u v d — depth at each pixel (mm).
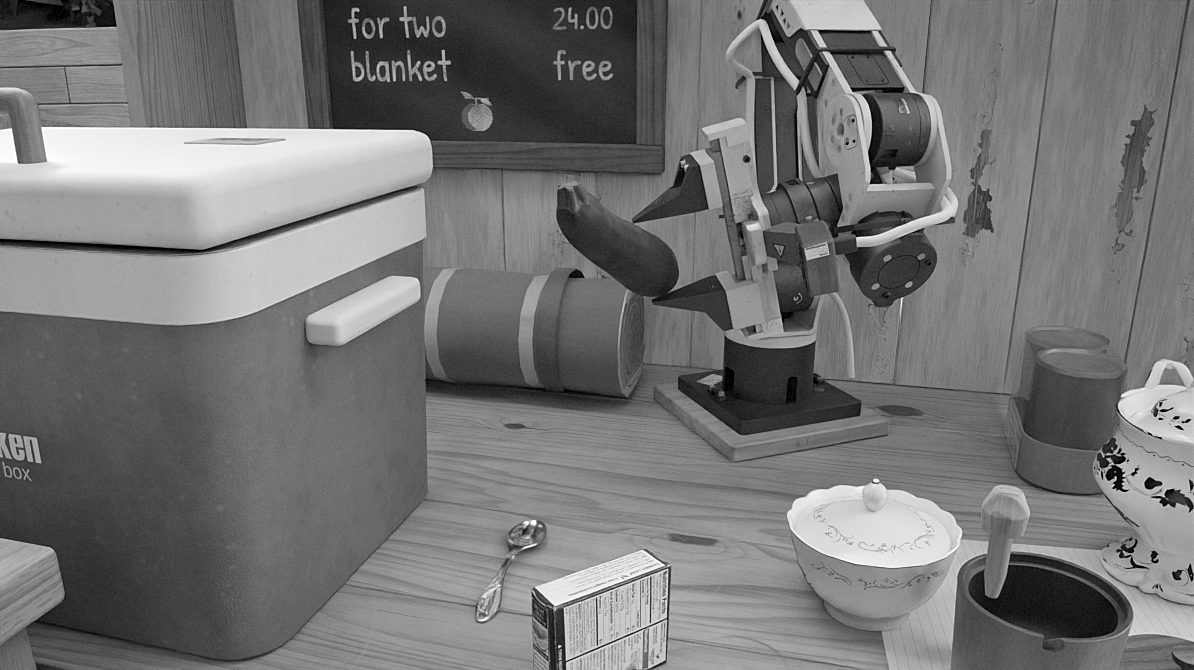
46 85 4120
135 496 548
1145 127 908
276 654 587
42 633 607
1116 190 932
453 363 1007
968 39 929
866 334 1049
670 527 744
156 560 561
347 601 645
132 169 486
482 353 991
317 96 1132
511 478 833
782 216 719
